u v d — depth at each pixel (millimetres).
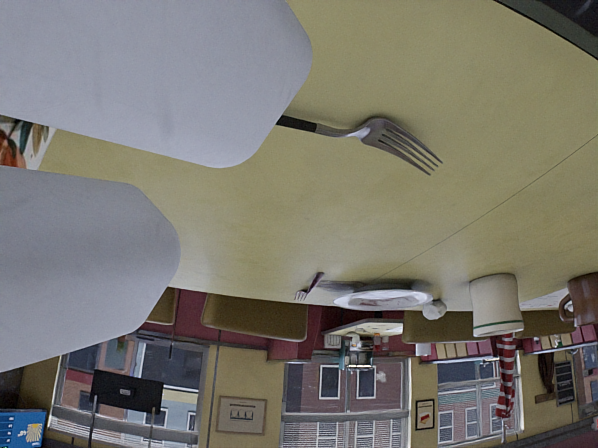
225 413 2623
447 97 174
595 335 2415
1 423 1768
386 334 2938
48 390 2390
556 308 804
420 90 173
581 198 250
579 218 286
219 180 279
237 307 948
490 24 129
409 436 2748
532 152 205
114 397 2474
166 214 350
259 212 327
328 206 304
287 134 220
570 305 743
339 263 449
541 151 202
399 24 139
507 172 230
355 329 2606
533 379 3177
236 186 286
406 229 337
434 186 259
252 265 486
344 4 134
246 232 374
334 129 197
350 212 312
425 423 2805
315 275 499
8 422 1831
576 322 471
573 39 128
